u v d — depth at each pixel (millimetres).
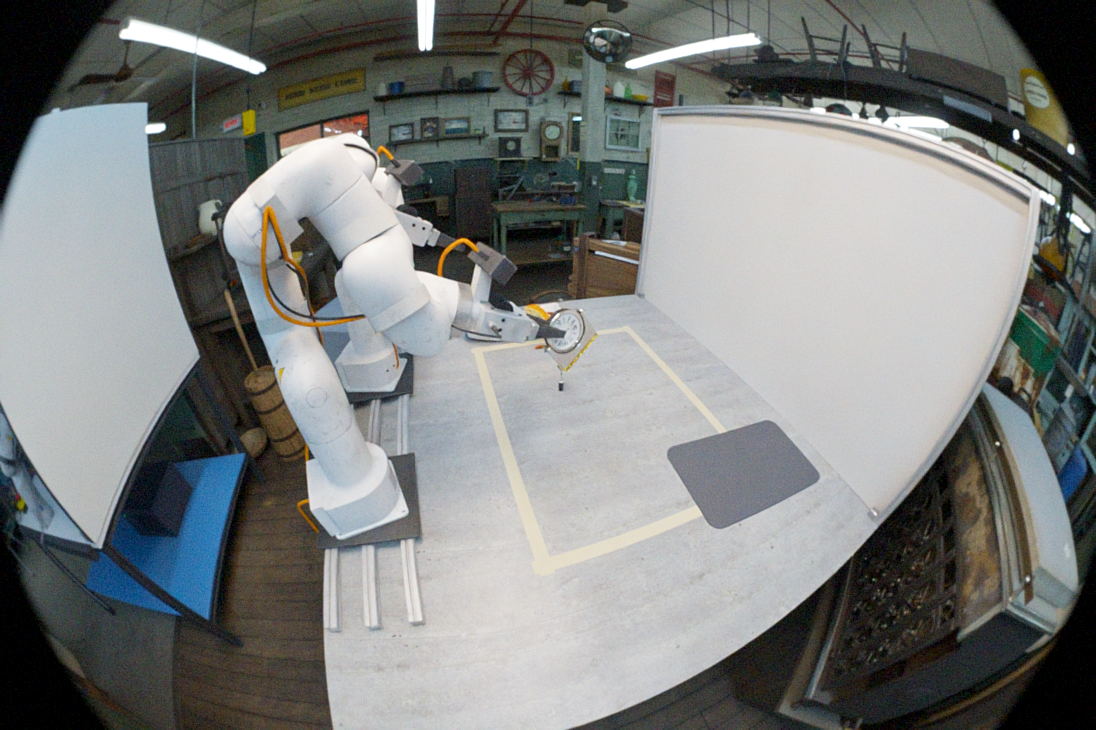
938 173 253
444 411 740
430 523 515
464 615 394
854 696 282
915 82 578
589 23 2284
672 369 892
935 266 317
